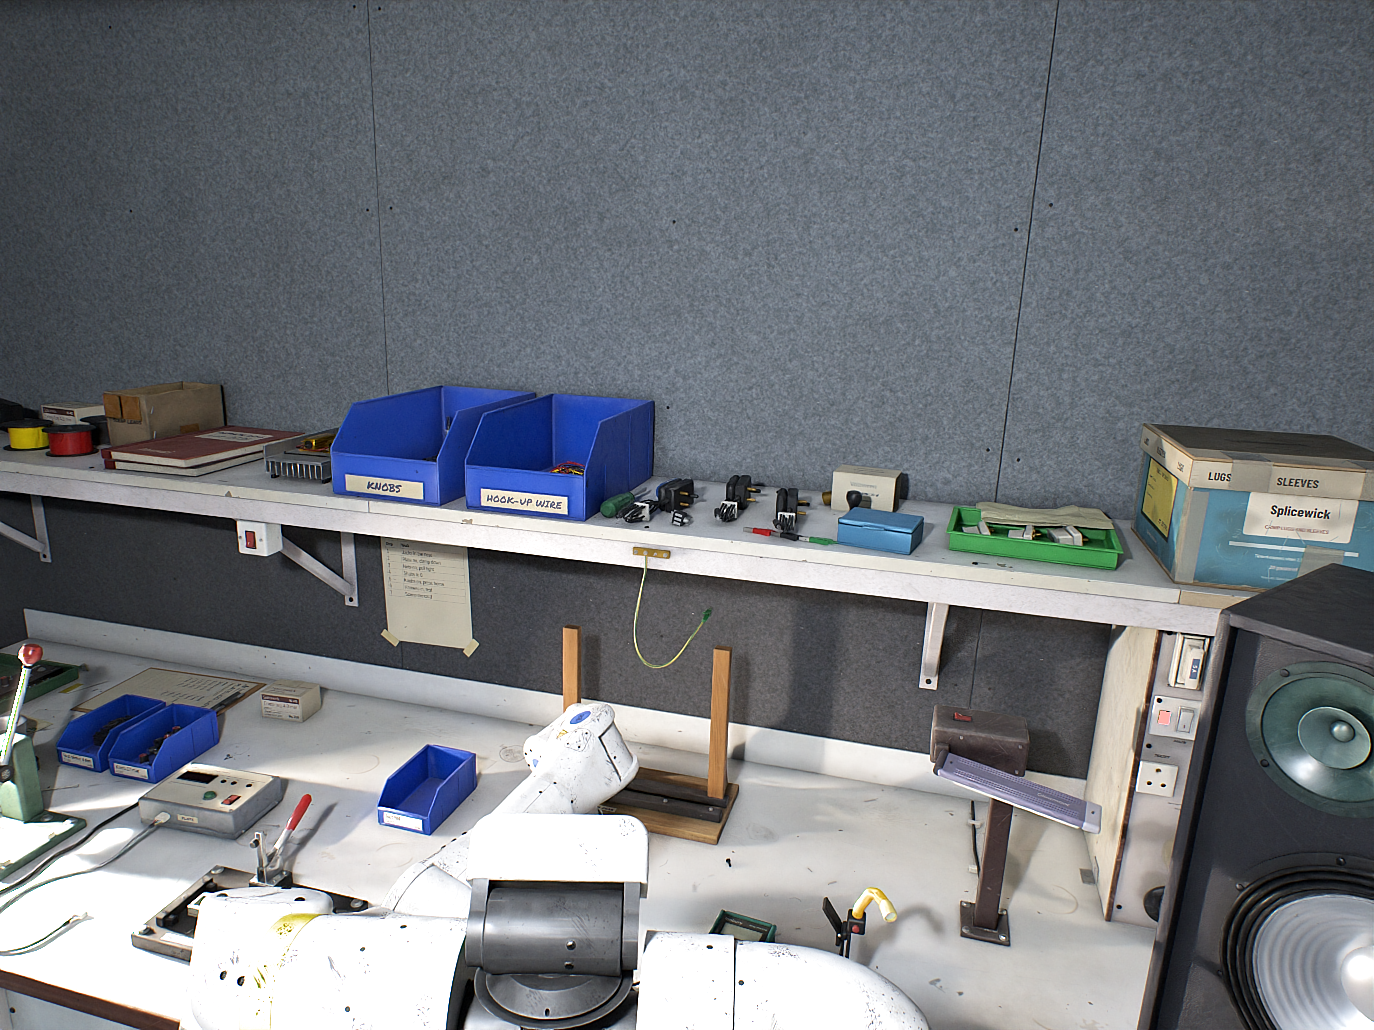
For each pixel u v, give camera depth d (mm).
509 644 1980
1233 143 1399
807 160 1572
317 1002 604
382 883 1479
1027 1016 1253
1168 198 1440
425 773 1765
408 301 1845
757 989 604
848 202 1571
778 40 1538
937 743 1324
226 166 1883
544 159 1698
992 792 1240
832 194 1575
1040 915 1454
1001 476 1613
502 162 1721
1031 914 1456
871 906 1462
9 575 2343
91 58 1907
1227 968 1016
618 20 1601
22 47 1947
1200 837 1027
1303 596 1008
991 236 1523
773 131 1576
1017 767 1305
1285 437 1375
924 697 1752
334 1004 603
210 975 629
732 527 1449
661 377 1739
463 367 1847
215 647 2205
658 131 1629
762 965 619
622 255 1702
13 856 1490
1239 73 1375
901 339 1602
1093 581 1249
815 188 1580
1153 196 1445
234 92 1837
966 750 1320
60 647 2320
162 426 1846
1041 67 1444
